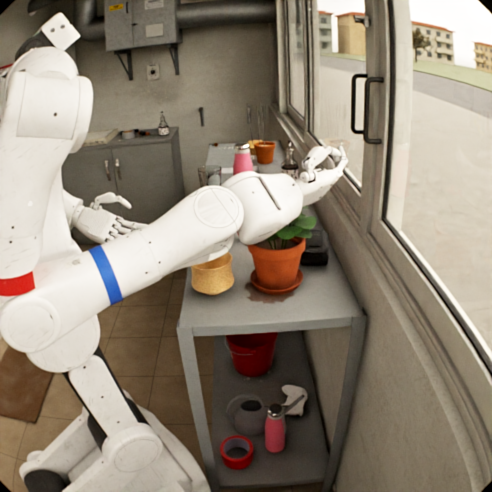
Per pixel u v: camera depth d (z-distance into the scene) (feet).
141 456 2.979
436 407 1.814
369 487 2.833
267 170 6.136
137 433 2.898
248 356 5.298
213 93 10.153
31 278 1.457
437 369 1.984
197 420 3.394
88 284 1.624
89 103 1.340
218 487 3.998
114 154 9.274
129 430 2.909
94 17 8.222
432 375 1.950
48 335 1.562
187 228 1.821
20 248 1.373
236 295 3.249
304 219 3.040
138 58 9.603
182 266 1.928
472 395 1.625
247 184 2.029
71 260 1.668
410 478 2.026
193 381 3.157
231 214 1.887
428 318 2.185
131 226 3.120
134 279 1.738
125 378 6.175
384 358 2.663
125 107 10.195
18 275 1.403
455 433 1.579
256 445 4.511
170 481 3.544
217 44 9.552
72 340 2.269
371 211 3.157
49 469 3.077
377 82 2.684
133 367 6.405
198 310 3.090
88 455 3.310
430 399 1.896
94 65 9.588
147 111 10.284
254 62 9.810
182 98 10.176
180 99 10.185
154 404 5.692
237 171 4.748
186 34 9.386
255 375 5.532
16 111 1.170
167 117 10.391
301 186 2.198
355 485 3.265
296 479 4.035
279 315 2.992
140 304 8.008
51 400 5.655
